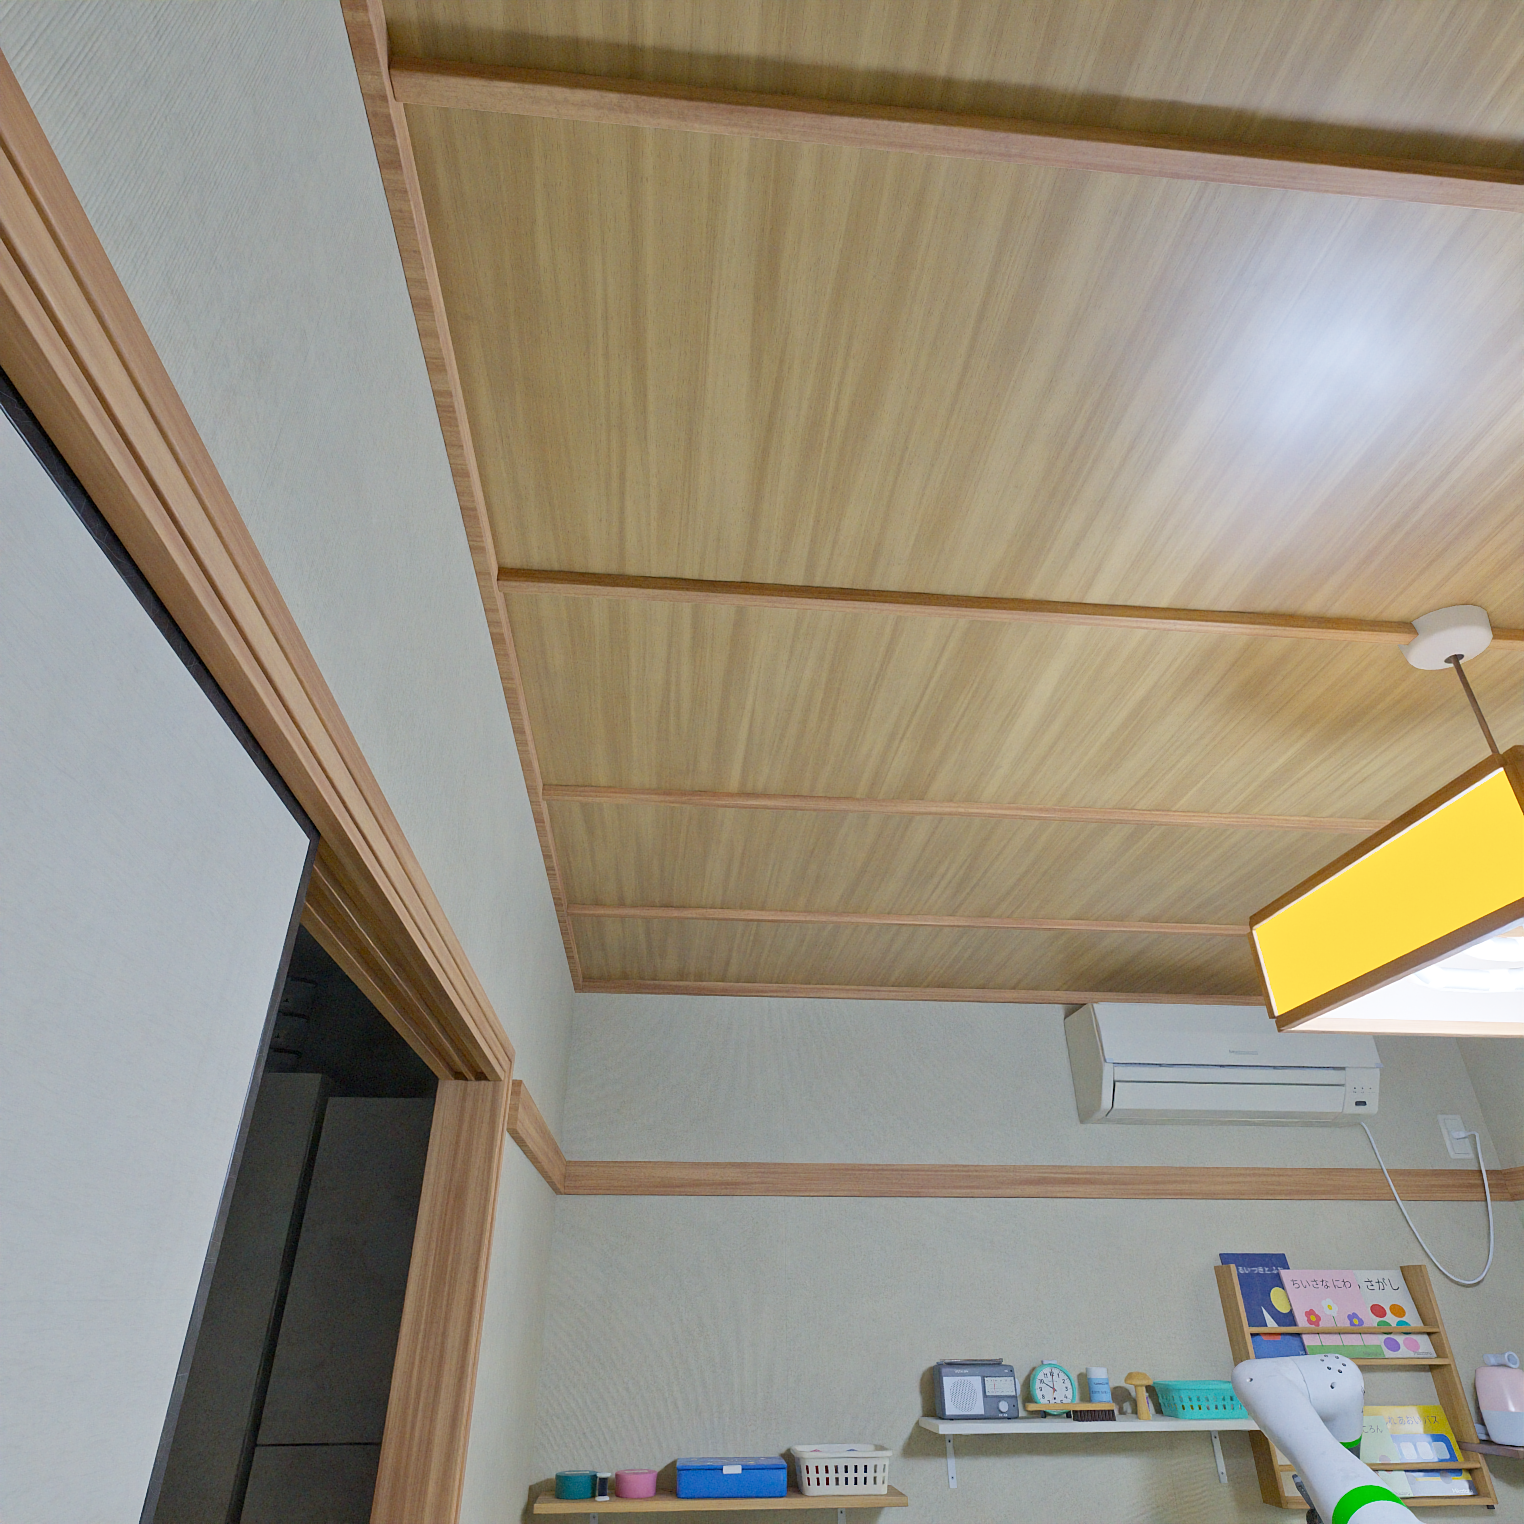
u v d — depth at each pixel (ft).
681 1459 7.228
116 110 1.409
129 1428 1.761
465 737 3.908
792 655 4.640
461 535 3.681
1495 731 5.263
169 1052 1.843
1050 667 4.732
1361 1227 8.669
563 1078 8.360
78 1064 1.558
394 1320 6.357
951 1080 8.970
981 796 5.902
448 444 3.366
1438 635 4.332
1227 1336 8.133
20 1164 1.428
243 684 1.946
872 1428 7.576
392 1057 8.604
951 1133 8.736
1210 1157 8.847
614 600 4.280
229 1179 2.118
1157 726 5.208
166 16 1.528
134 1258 1.752
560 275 2.946
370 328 2.549
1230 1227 8.564
